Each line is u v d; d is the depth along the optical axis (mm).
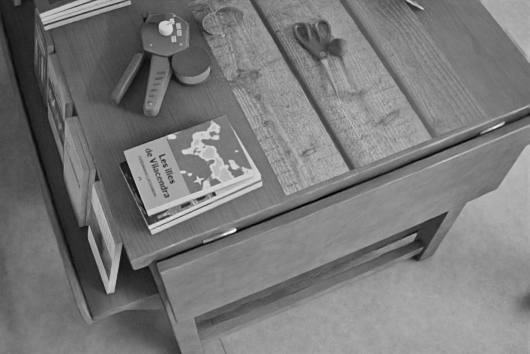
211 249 1130
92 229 1287
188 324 1592
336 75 1283
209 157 1124
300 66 1292
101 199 1175
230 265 1206
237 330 1855
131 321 1926
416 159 1234
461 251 2053
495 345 1899
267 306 1851
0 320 1914
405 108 1247
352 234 1348
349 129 1221
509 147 1322
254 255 1214
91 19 1350
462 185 1392
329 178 1169
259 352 1888
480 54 1321
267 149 1196
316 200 1224
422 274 2014
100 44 1316
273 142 1204
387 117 1236
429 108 1248
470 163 1298
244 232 1147
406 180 1221
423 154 1228
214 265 1173
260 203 1143
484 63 1309
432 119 1236
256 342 1903
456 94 1266
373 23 1353
